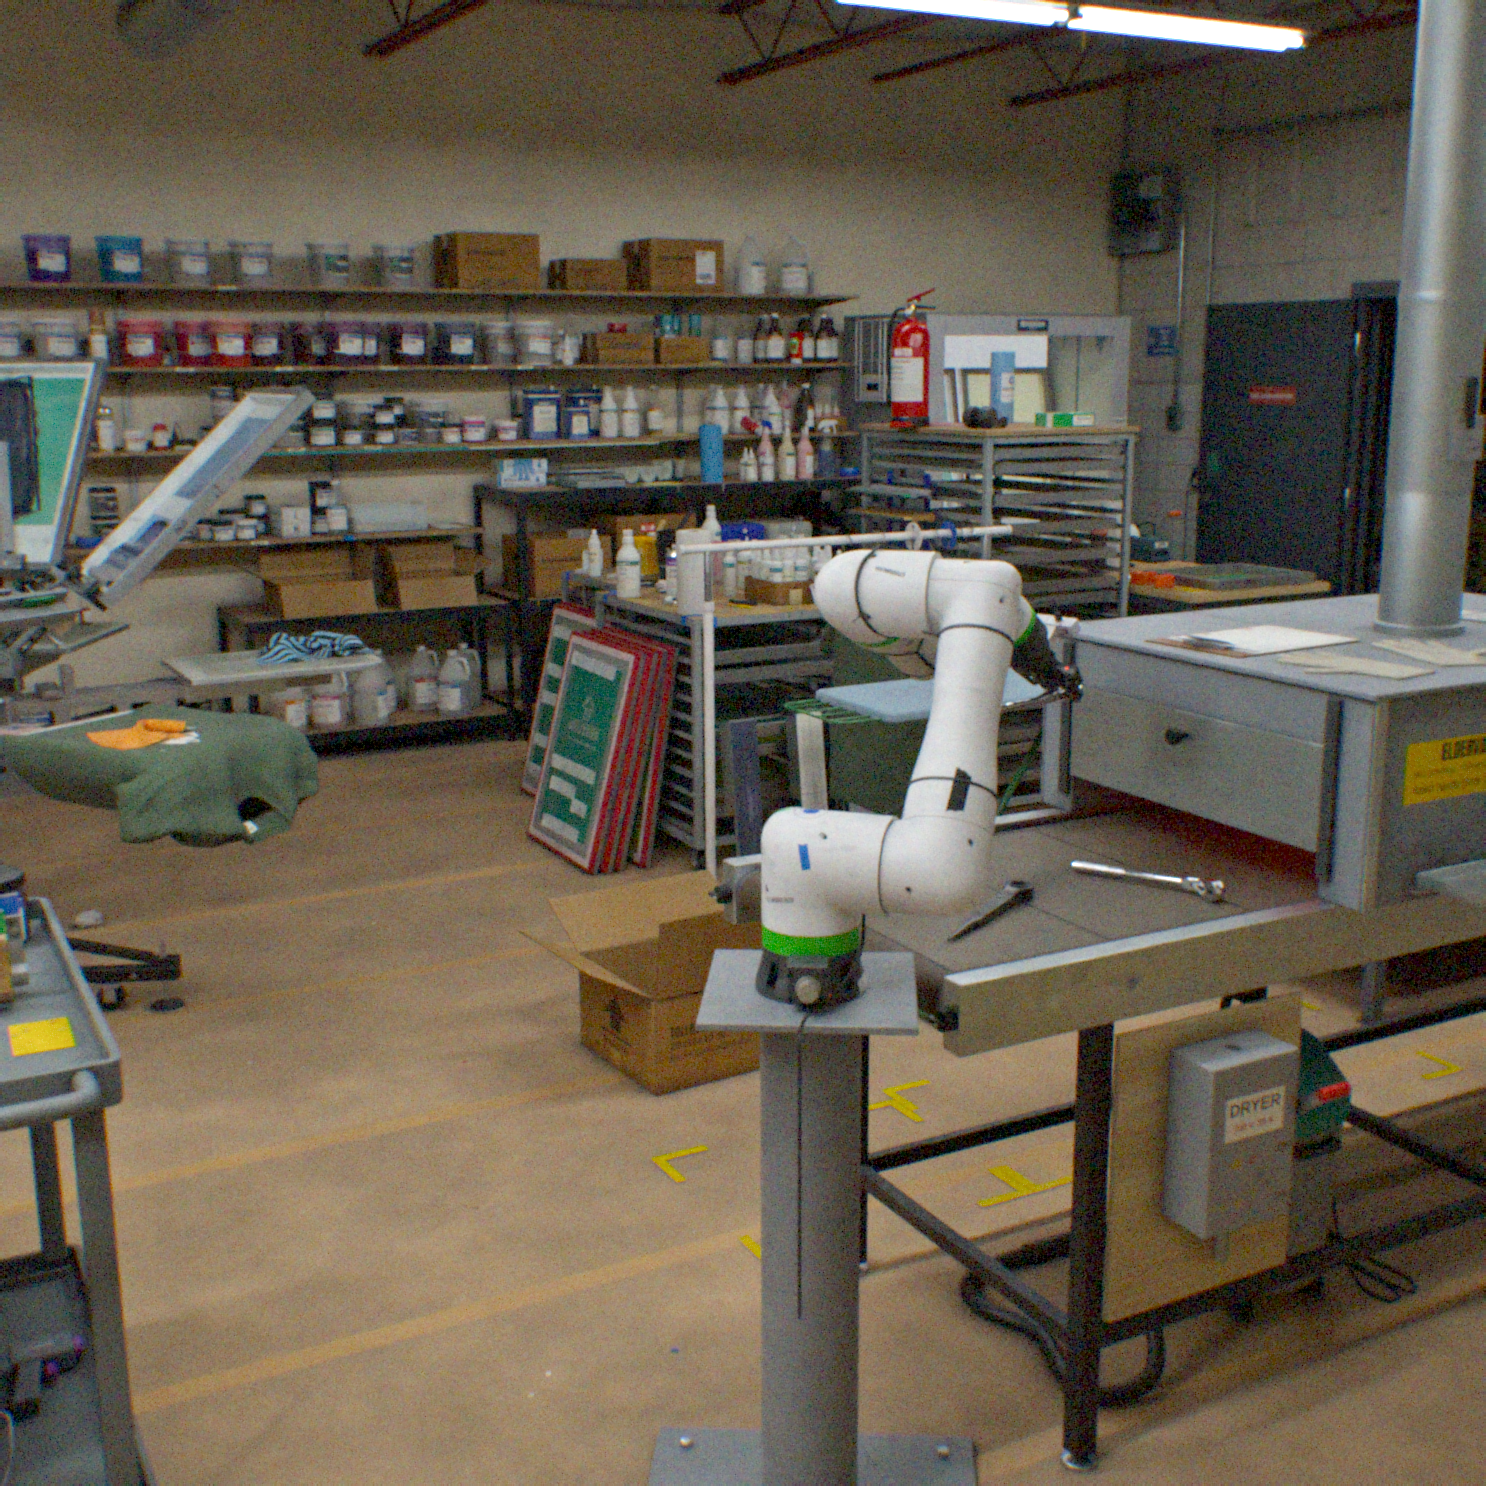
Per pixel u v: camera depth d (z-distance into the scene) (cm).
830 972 232.7
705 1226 355.1
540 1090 422.0
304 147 775.5
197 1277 336.3
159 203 751.0
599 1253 344.5
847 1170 241.3
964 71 930.9
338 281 763.4
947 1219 357.4
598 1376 302.7
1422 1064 434.5
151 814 369.4
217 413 753.2
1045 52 953.2
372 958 516.8
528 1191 370.6
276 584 749.9
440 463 832.7
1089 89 891.5
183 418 772.4
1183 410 970.8
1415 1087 420.8
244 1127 402.5
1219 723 299.1
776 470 921.4
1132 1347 310.6
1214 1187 263.0
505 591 831.7
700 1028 227.6
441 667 852.2
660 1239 349.9
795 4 841.0
